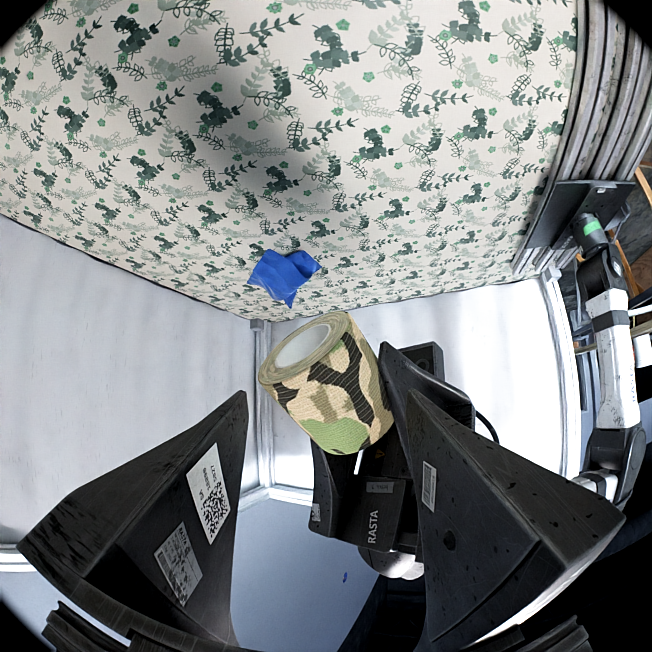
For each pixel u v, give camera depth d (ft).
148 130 0.604
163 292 1.903
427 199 1.113
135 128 0.574
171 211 1.069
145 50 0.307
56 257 1.012
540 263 1.499
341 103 0.640
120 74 0.345
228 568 0.170
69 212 0.830
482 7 0.206
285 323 3.038
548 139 0.604
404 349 0.690
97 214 0.928
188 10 0.233
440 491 0.183
